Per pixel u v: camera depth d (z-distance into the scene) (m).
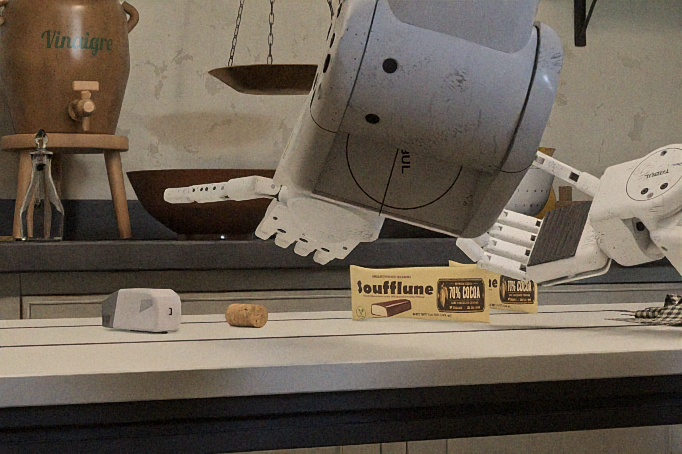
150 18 2.735
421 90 0.835
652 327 1.589
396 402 1.217
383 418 1.224
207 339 1.445
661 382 1.314
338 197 0.928
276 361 1.192
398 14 0.837
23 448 1.104
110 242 2.092
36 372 1.108
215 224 2.230
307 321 1.738
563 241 1.536
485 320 1.687
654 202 1.414
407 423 1.221
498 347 1.323
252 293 2.199
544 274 1.545
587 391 1.285
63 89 2.401
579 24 3.062
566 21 3.060
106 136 2.428
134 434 1.145
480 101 0.837
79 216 2.665
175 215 2.226
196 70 2.767
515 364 1.248
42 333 1.553
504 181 0.869
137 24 2.726
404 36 0.834
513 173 0.861
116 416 1.130
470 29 0.838
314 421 1.201
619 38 3.106
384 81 0.834
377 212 0.932
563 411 1.279
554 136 3.047
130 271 2.131
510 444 2.362
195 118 2.765
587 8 3.078
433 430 1.230
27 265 2.048
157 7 2.740
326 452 2.246
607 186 1.479
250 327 1.632
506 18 0.838
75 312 2.101
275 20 2.825
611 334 1.484
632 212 1.438
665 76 3.148
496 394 1.252
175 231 2.273
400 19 0.837
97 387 1.115
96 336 1.501
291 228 1.363
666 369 1.304
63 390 1.105
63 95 2.403
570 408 1.290
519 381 1.250
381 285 1.720
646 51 3.131
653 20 3.138
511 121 0.841
